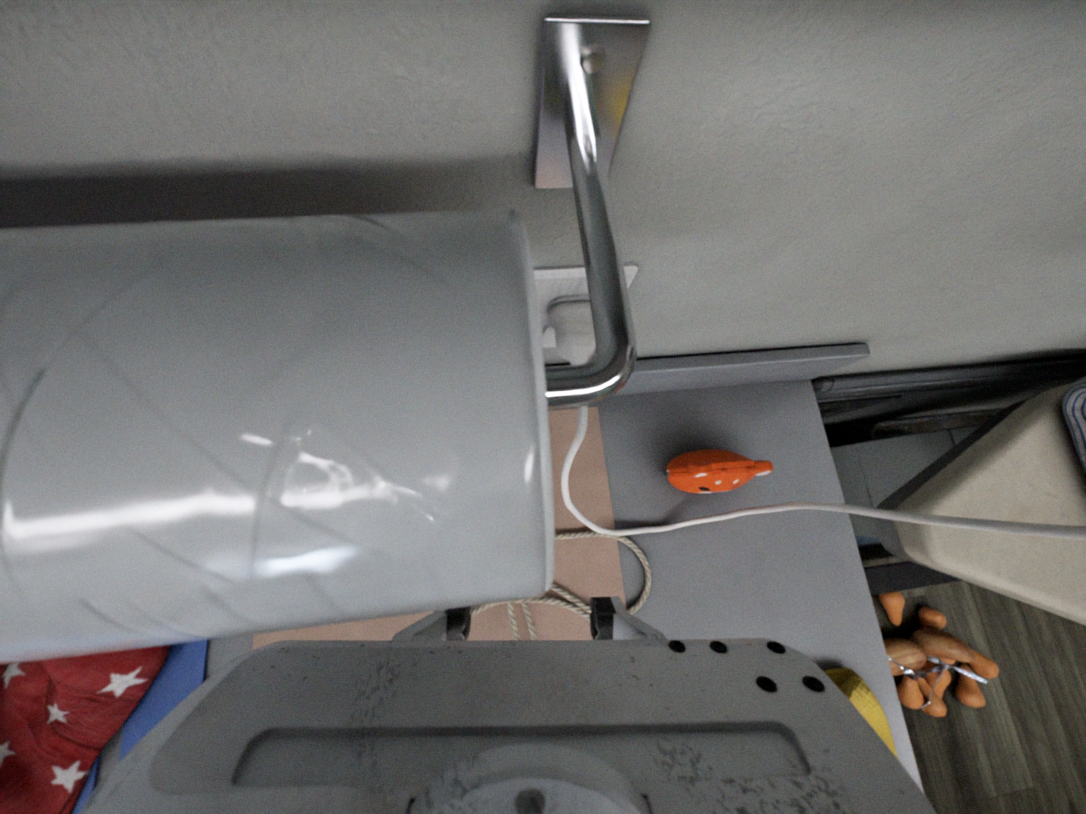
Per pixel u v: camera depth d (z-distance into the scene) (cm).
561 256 21.1
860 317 34.9
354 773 9.2
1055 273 29.9
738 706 11.2
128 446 5.8
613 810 7.8
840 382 56.2
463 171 15.0
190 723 9.6
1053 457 50.1
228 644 37.5
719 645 13.6
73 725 32.7
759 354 40.4
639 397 47.6
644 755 9.9
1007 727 123.6
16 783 31.4
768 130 14.6
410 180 15.1
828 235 21.8
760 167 16.3
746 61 12.0
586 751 10.0
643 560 42.1
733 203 18.4
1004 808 117.5
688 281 25.3
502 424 6.4
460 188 15.8
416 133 13.2
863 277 27.3
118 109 11.4
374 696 11.2
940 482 50.1
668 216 18.8
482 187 15.9
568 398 10.0
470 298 6.7
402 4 9.8
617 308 10.6
